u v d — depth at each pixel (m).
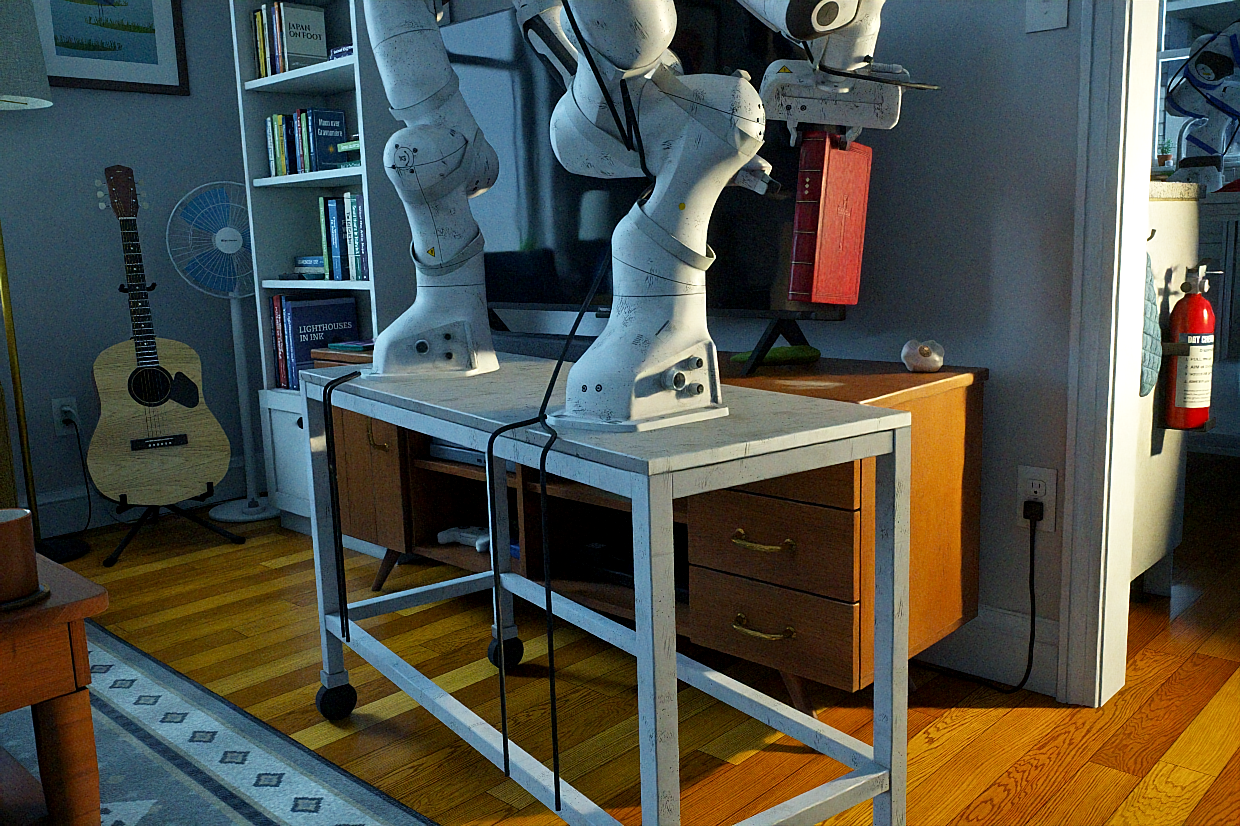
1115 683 1.900
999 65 1.818
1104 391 1.765
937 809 1.548
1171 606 2.322
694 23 1.928
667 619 1.034
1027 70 1.787
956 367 1.835
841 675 1.604
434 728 1.859
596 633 1.785
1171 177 3.706
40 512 3.165
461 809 1.591
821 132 1.533
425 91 1.632
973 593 1.872
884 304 2.035
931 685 1.965
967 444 1.800
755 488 1.667
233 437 3.604
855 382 1.698
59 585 1.318
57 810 1.302
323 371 1.783
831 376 1.776
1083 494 1.808
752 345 2.266
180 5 3.321
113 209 3.044
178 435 3.038
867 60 1.422
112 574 2.809
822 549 1.595
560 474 1.135
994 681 1.973
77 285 3.198
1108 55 1.682
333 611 1.869
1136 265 1.781
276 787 1.659
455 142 1.614
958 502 1.795
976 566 1.871
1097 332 1.754
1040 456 1.866
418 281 1.687
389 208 2.689
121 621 2.450
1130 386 1.814
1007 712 1.846
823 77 1.481
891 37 1.947
